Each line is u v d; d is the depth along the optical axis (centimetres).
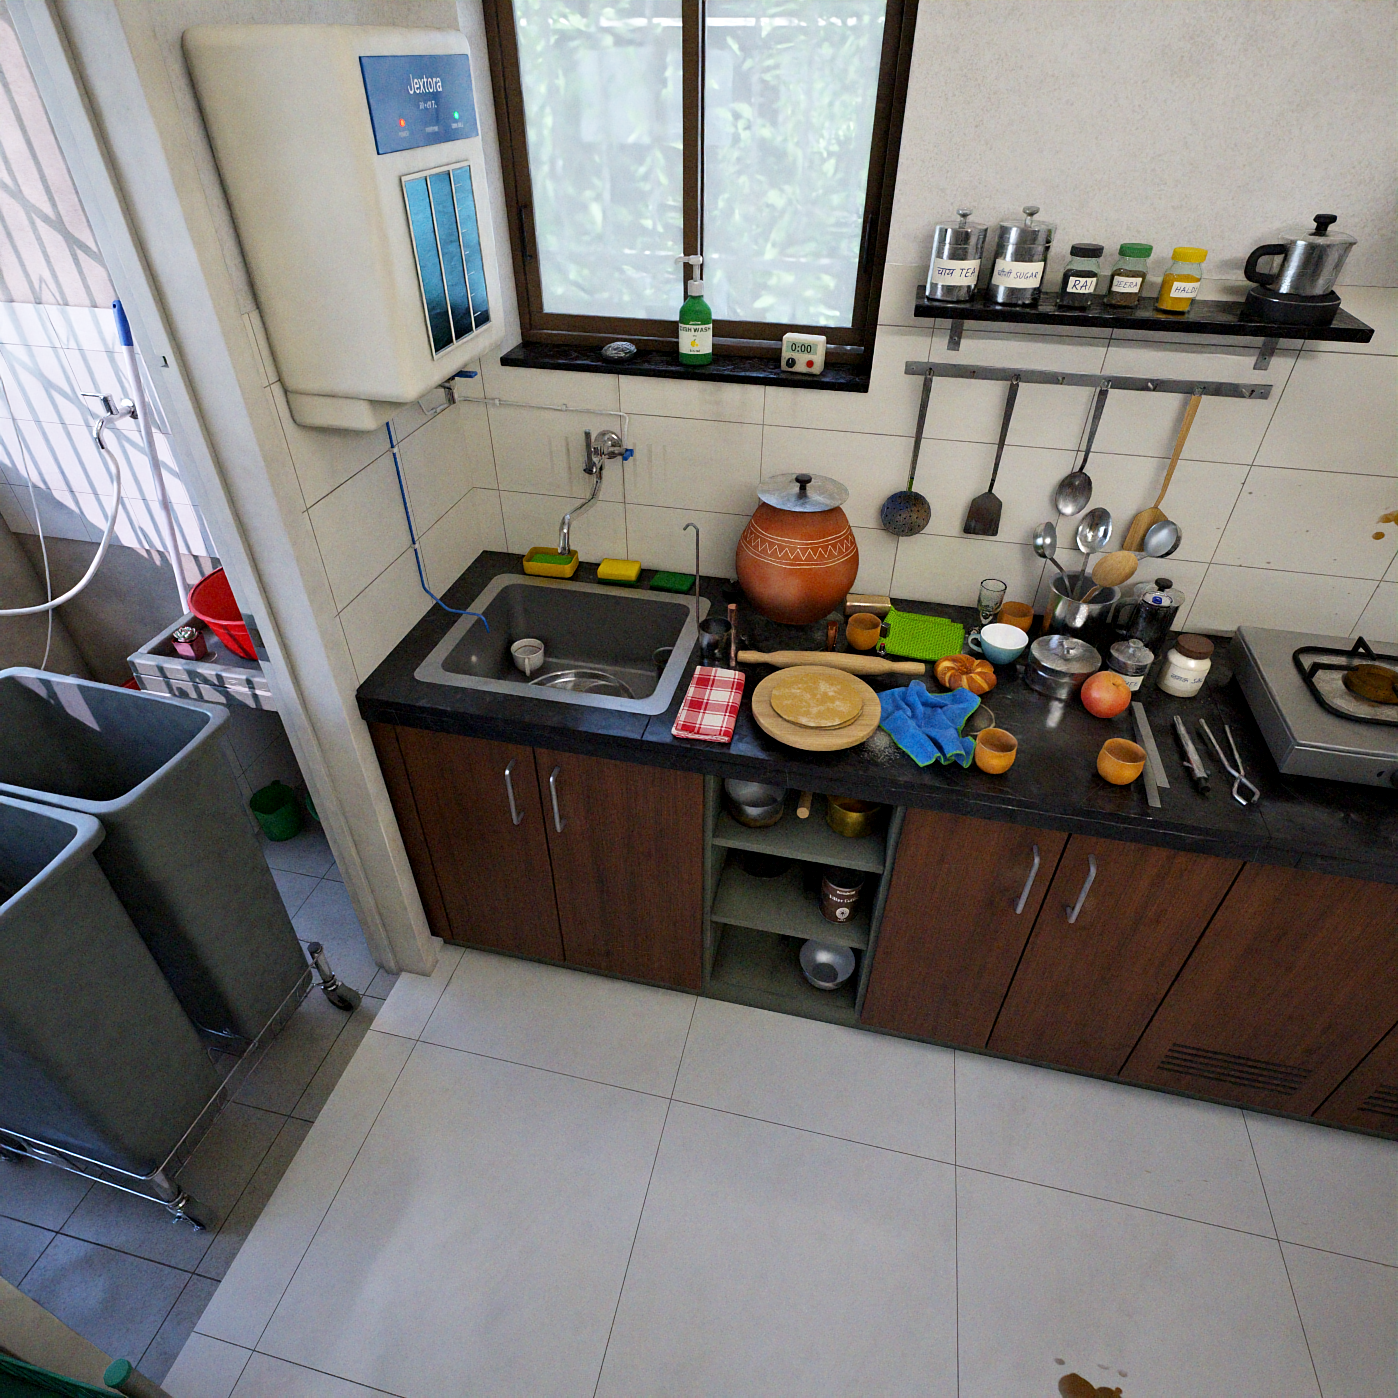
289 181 108.7
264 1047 192.3
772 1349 147.9
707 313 162.4
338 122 103.2
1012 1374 145.2
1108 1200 167.1
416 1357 147.0
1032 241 130.6
